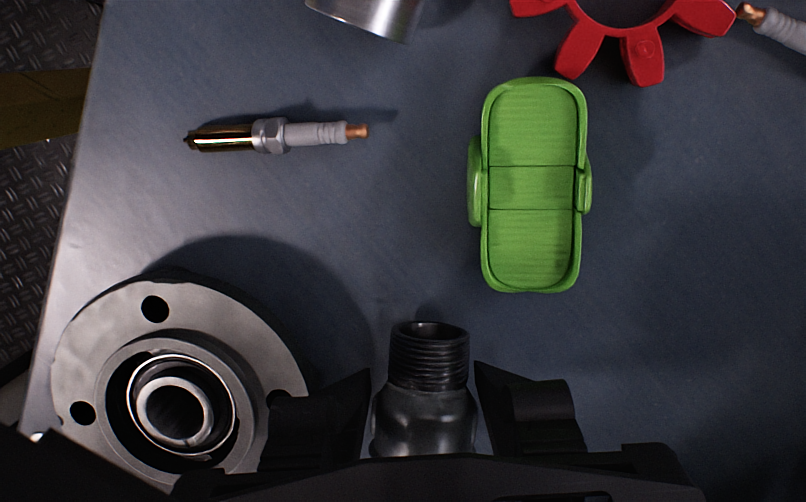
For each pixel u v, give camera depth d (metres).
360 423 0.277
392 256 0.296
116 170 0.302
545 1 0.238
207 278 0.286
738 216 0.272
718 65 0.257
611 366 0.298
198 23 0.278
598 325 0.293
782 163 0.264
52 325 0.329
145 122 0.293
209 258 0.308
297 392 0.288
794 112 0.258
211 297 0.280
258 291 0.310
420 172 0.284
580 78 0.265
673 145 0.268
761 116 0.260
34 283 1.317
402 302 0.302
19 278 1.318
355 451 0.266
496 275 0.267
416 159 0.283
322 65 0.276
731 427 0.299
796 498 0.305
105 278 0.318
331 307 0.307
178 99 0.288
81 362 0.298
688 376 0.295
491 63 0.268
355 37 0.272
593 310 0.292
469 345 0.304
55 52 1.177
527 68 0.266
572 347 0.298
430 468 0.184
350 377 0.285
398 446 0.277
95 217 0.310
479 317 0.299
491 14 0.262
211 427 0.294
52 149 1.231
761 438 0.298
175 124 0.292
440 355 0.273
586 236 0.283
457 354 0.276
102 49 0.287
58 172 1.242
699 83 0.260
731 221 0.273
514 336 0.300
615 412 0.304
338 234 0.297
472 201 0.252
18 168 1.251
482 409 0.286
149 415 0.298
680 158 0.269
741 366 0.290
